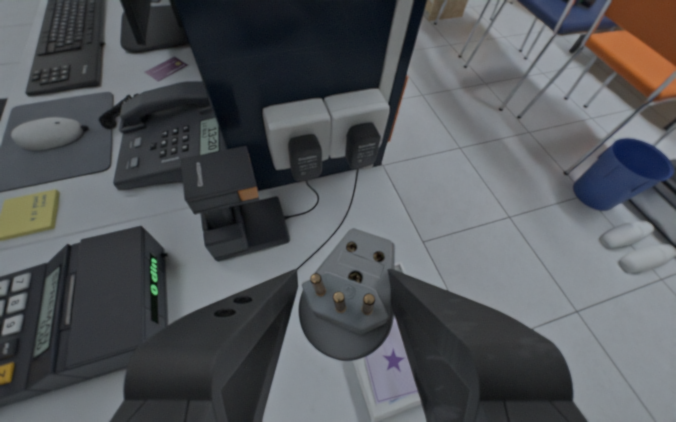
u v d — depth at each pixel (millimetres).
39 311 388
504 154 1650
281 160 442
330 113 414
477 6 2517
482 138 1707
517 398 64
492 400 64
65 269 385
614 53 1337
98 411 374
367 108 415
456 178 1547
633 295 1263
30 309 388
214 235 440
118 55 748
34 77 669
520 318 1192
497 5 2310
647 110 1903
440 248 1336
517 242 1369
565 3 1565
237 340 78
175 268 473
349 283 121
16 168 553
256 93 388
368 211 544
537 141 1715
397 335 431
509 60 2124
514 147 1681
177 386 66
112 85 689
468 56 2127
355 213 540
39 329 367
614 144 1382
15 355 360
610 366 1116
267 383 103
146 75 713
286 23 330
